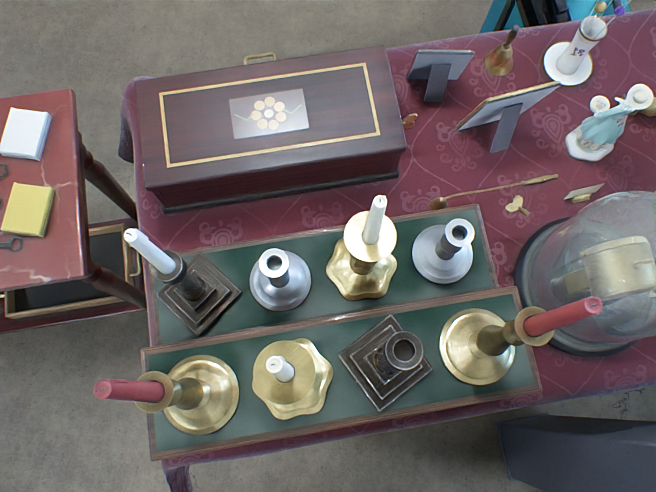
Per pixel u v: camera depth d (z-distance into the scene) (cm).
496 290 86.9
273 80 94.3
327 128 92.3
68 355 171.2
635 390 170.3
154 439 81.0
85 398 168.3
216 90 93.8
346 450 165.5
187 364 82.3
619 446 98.8
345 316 85.7
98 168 123.4
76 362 170.8
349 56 95.6
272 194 101.4
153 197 102.3
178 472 103.2
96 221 181.3
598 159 105.0
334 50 196.8
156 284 94.4
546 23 137.2
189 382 71.7
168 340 92.2
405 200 103.6
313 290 94.4
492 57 107.9
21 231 95.4
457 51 96.6
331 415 81.9
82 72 193.9
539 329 58.0
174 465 92.8
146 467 163.9
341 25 199.2
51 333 172.7
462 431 167.1
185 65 194.9
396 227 97.1
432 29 199.2
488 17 168.9
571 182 104.7
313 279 94.8
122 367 170.5
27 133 99.6
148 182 89.9
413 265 95.6
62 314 152.3
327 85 94.2
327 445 165.8
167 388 59.3
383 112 93.2
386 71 95.0
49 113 102.8
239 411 81.9
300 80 94.4
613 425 117.7
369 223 69.6
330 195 103.7
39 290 152.9
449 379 83.3
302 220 102.5
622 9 89.3
